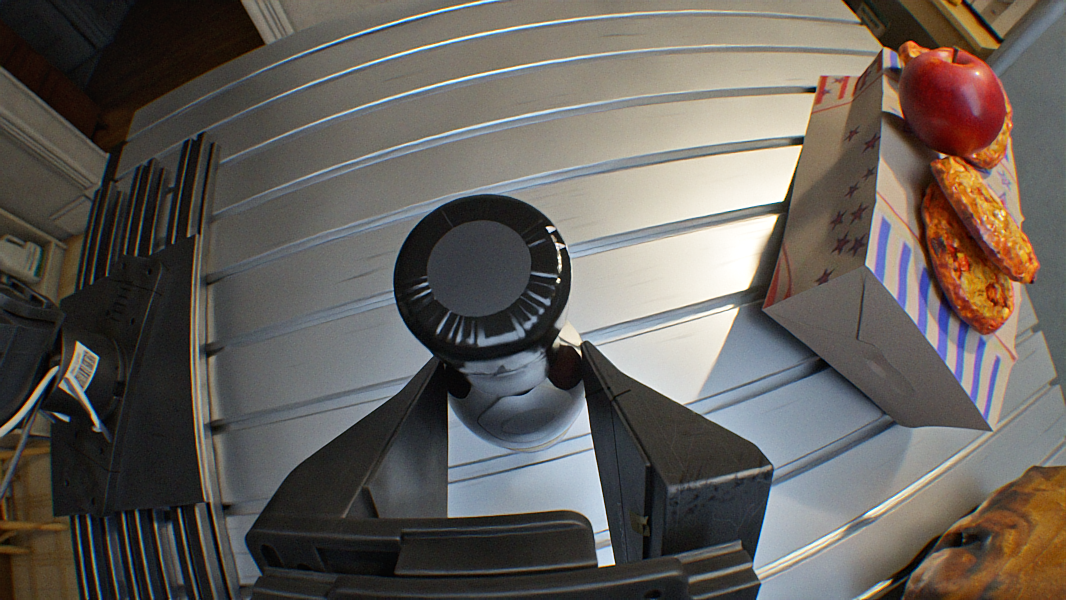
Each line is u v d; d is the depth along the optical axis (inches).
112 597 8.24
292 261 12.08
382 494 3.22
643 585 2.05
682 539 2.86
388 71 14.31
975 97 6.21
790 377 11.43
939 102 6.87
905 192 8.07
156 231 12.26
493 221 3.03
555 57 14.33
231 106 14.29
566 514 2.60
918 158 8.69
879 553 9.34
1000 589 5.22
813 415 10.64
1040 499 6.91
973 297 6.78
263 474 10.25
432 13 15.44
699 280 11.78
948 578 6.59
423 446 4.40
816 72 14.53
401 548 2.43
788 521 9.83
